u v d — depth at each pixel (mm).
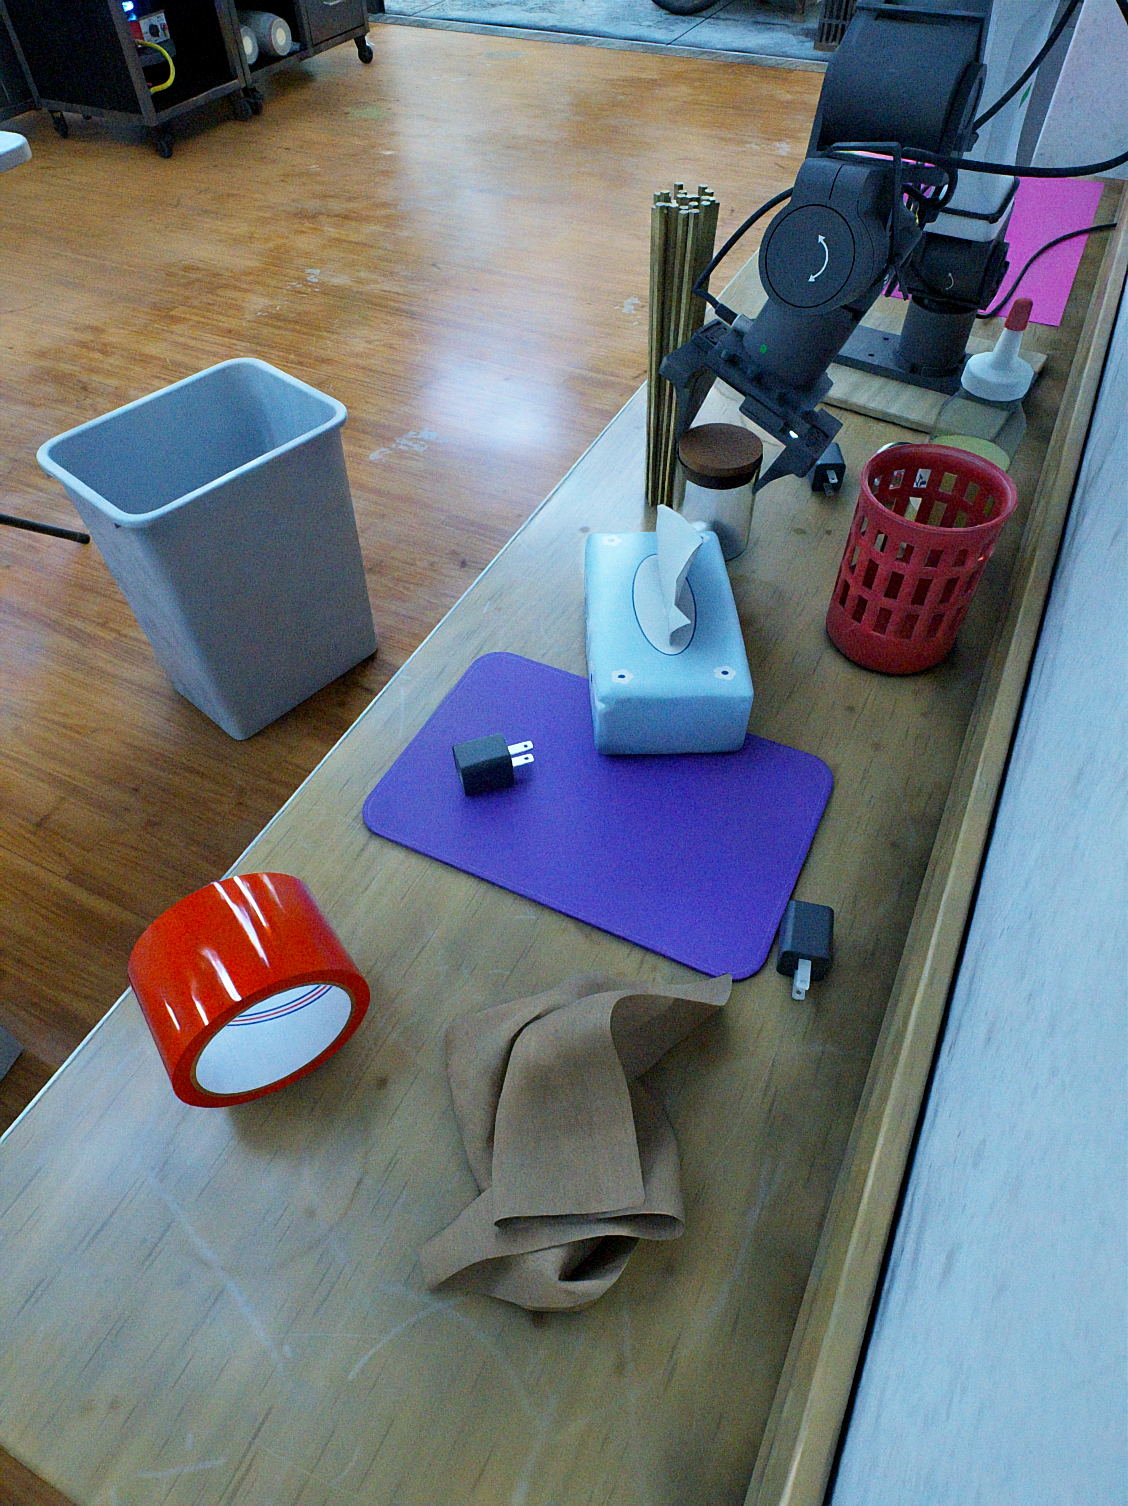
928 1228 331
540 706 643
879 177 481
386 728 637
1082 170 500
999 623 695
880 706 642
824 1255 424
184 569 1355
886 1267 375
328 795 601
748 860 558
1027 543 744
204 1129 465
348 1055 489
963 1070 368
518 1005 496
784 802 586
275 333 2664
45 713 1713
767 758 609
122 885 1469
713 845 566
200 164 3571
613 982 506
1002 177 736
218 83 3740
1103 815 304
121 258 3019
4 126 3908
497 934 533
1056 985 286
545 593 726
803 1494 322
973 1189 294
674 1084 476
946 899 474
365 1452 380
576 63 4360
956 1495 216
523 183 3385
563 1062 420
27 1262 428
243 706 1604
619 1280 419
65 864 1497
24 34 3484
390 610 1882
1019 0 630
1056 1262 208
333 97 4087
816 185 471
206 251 3043
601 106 3942
